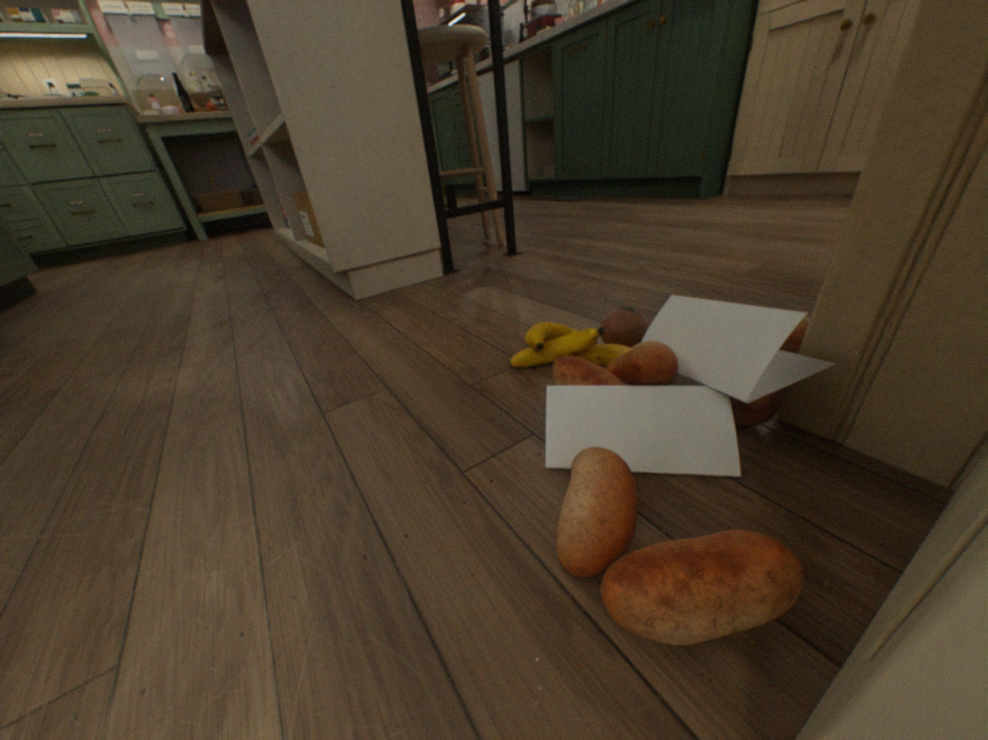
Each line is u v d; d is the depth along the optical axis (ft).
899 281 1.085
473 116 10.353
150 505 1.491
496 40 3.427
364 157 3.134
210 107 8.806
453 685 0.866
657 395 1.402
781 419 1.481
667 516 1.182
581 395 1.458
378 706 0.848
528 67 8.461
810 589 0.954
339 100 2.900
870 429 1.266
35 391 2.586
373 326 2.917
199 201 9.533
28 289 5.720
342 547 1.221
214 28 4.498
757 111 5.527
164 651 1.005
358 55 2.859
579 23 6.745
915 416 1.160
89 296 5.158
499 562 1.114
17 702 0.939
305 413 1.945
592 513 0.995
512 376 2.027
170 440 1.873
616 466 1.119
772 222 4.327
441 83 10.788
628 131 6.853
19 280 5.593
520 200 9.168
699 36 5.465
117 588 1.186
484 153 4.382
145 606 1.122
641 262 3.563
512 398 1.846
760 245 3.596
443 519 1.270
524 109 8.764
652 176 6.750
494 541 1.176
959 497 0.834
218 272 5.590
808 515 1.130
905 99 0.952
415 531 1.242
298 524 1.323
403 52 3.005
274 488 1.493
